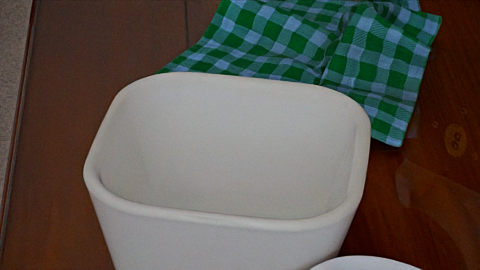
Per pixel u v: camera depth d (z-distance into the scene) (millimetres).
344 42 783
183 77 657
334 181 644
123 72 808
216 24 831
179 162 668
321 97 649
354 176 588
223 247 568
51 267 647
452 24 878
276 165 664
